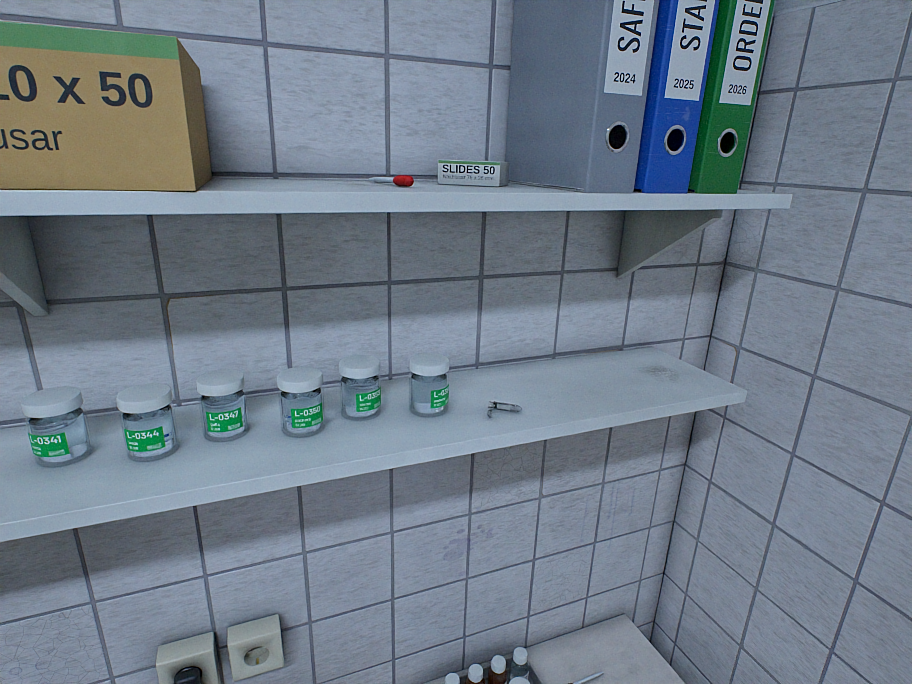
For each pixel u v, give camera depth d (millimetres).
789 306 936
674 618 1280
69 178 442
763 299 981
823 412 899
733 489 1085
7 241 551
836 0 820
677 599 1265
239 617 890
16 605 748
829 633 927
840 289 855
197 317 717
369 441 668
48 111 424
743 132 687
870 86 786
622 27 579
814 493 927
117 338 689
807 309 907
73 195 445
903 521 803
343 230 753
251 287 731
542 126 699
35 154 430
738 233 1015
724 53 639
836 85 831
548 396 811
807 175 884
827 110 845
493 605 1110
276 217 715
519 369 909
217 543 833
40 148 429
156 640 846
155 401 594
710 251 1025
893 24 753
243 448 644
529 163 738
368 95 709
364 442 666
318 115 695
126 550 782
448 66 736
